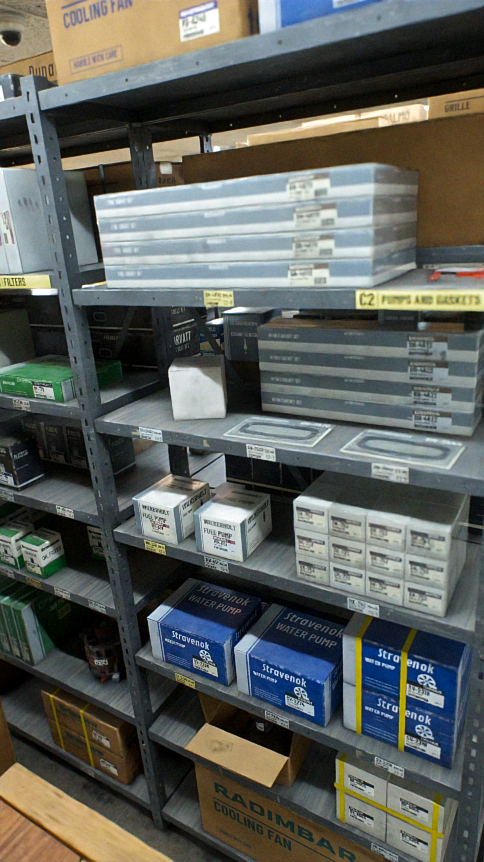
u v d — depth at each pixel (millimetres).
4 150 1626
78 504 1541
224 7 890
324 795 1467
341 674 1376
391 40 942
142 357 1675
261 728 1591
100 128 1424
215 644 1432
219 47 906
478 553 1247
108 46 1020
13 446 1604
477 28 912
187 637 1478
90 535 1794
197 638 1459
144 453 1934
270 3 856
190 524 1405
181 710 1755
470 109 2422
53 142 1167
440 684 1145
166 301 1128
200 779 1658
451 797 1179
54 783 2041
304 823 1478
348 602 1146
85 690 1826
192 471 1766
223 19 897
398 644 1184
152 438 1274
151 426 1275
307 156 1205
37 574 1741
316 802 1451
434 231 1128
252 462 1579
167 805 1829
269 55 871
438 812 1222
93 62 1047
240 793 1579
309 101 1401
